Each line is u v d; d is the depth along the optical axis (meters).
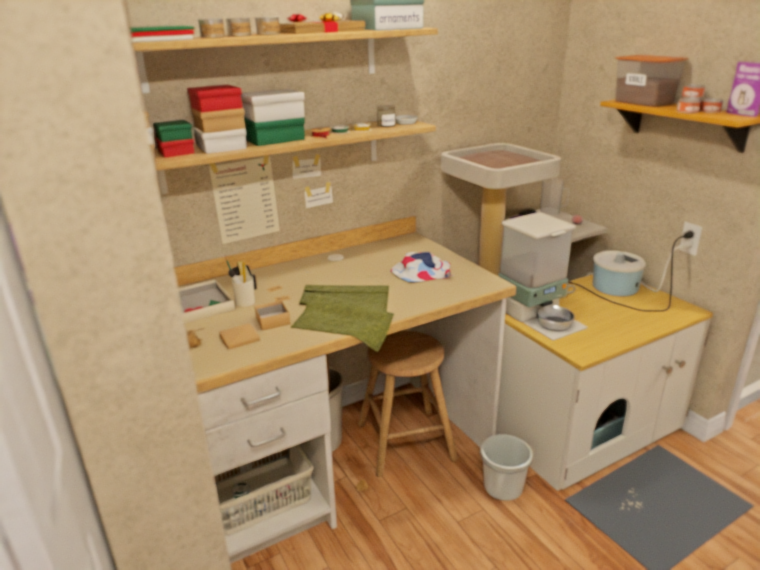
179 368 1.103
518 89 2.479
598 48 2.383
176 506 1.216
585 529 1.985
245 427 1.649
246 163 2.014
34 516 0.731
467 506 2.089
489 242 2.383
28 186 0.871
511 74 2.432
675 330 2.092
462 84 2.331
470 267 2.126
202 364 1.587
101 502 1.126
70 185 0.898
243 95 1.835
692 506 2.057
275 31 1.743
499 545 1.935
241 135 1.790
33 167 0.865
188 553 1.277
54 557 0.784
